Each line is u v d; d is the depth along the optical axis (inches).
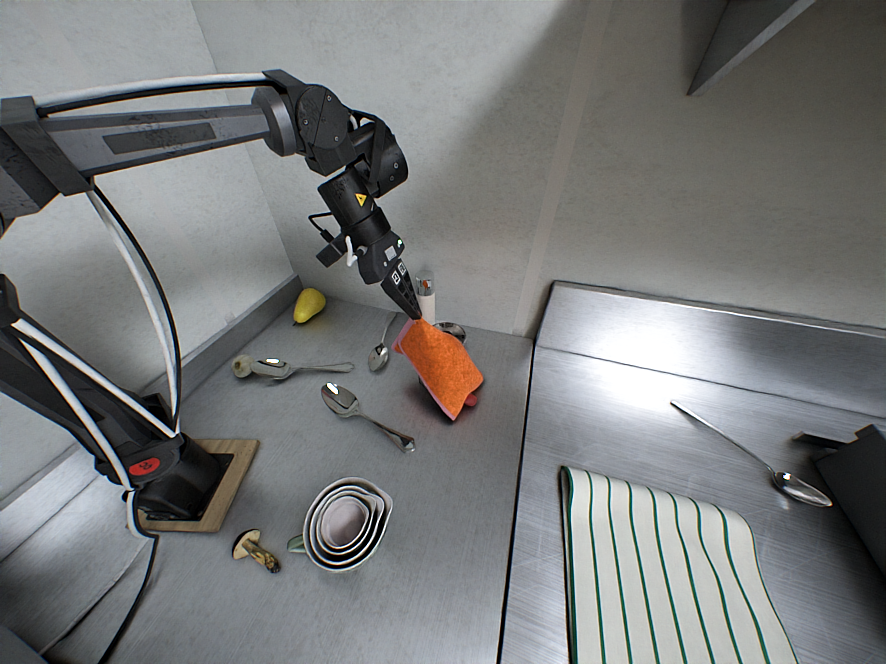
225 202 23.37
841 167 13.97
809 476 17.20
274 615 13.45
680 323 20.22
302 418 21.02
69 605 13.90
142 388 20.56
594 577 13.88
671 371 22.88
